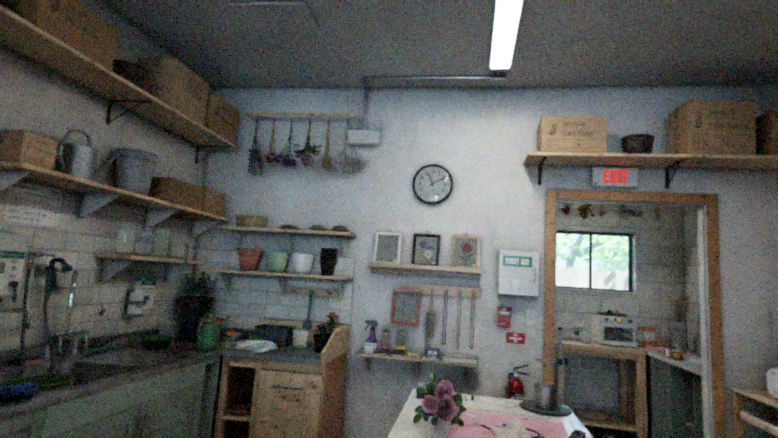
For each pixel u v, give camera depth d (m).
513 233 3.607
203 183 4.062
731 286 3.336
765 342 3.260
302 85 3.988
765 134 3.218
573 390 5.513
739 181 3.421
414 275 3.679
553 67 3.385
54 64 2.533
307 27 3.057
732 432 3.218
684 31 2.853
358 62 3.496
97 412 2.156
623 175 3.500
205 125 3.589
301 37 3.189
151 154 3.021
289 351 3.309
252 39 3.266
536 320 3.497
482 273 3.602
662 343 5.425
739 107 3.220
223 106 3.759
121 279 3.165
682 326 5.066
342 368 3.548
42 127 2.572
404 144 3.837
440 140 3.795
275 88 4.082
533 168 3.652
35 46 2.338
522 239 3.591
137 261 3.304
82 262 2.850
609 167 3.526
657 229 5.614
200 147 3.998
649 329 5.257
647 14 2.701
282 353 3.210
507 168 3.682
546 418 2.110
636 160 3.353
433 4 2.716
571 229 5.760
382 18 2.893
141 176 2.980
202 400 3.129
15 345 2.475
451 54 3.284
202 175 4.043
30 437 1.844
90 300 2.923
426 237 3.696
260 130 4.049
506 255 3.479
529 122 3.705
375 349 3.540
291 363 3.119
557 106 3.689
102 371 2.582
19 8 2.215
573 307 5.635
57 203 2.676
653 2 2.592
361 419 3.592
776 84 3.474
